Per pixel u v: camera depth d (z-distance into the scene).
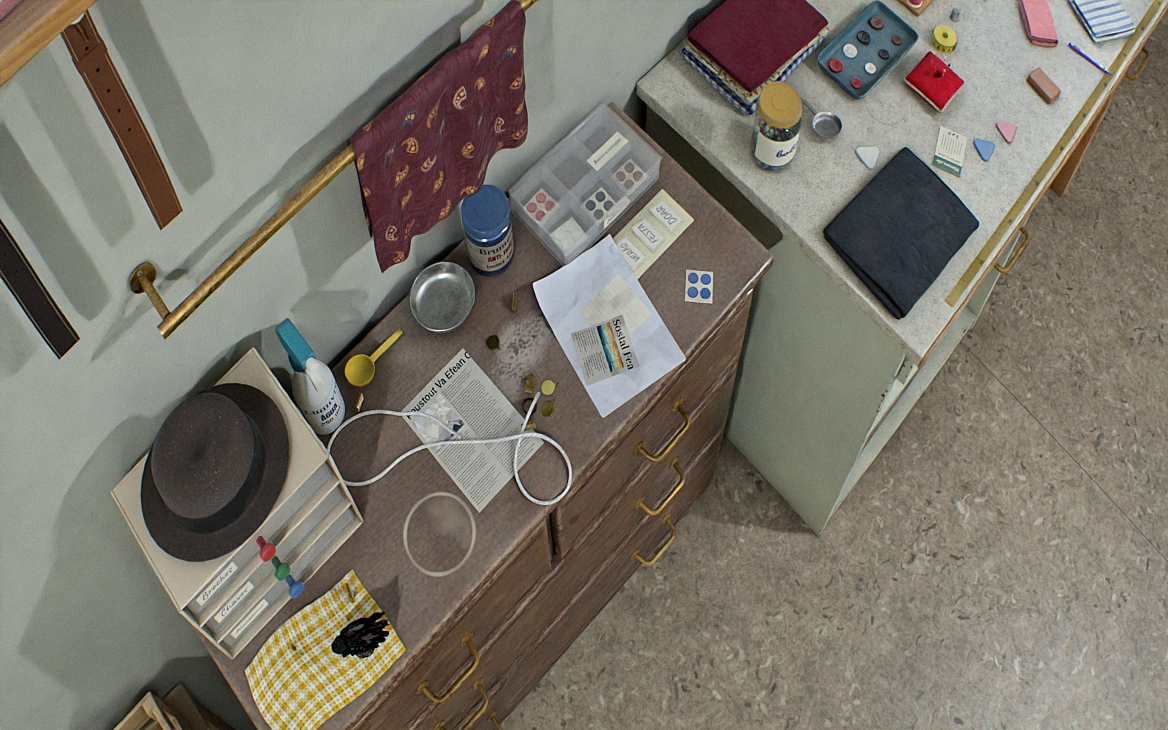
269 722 1.252
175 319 1.043
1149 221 2.497
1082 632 2.062
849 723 2.011
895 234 1.555
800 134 1.661
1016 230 1.583
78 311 1.024
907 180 1.596
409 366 1.458
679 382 1.524
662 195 1.564
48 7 0.539
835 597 2.121
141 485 1.167
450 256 1.531
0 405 0.997
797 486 2.121
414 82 1.267
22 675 1.279
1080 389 2.301
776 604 2.120
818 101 1.690
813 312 1.693
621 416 1.419
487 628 1.491
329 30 1.095
